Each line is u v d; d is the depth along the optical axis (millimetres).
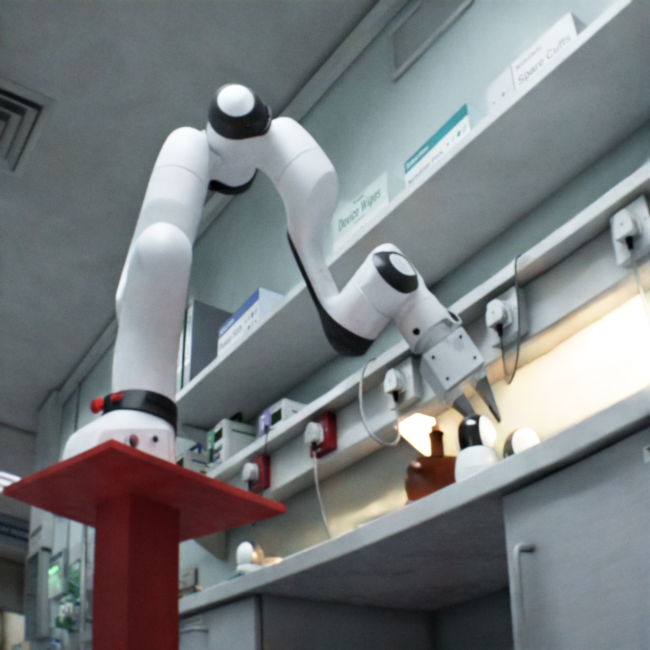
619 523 944
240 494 1145
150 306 1260
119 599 1059
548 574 1015
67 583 4349
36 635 4454
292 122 1545
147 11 2793
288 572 1488
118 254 4007
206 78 3089
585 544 979
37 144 3305
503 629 1691
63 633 4268
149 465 1032
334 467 2339
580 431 1015
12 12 2708
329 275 1511
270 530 2607
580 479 1017
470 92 2311
